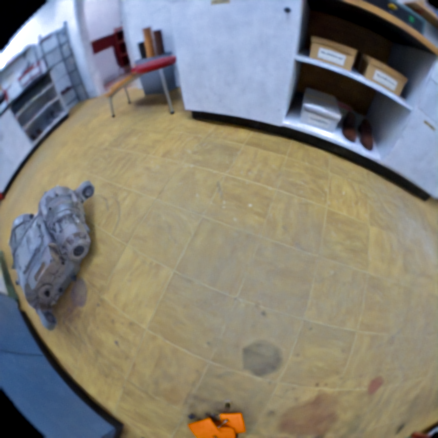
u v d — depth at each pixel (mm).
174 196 756
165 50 1090
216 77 724
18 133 753
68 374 314
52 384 165
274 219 705
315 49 495
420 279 547
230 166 844
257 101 783
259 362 452
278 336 495
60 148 1072
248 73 661
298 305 545
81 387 301
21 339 197
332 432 255
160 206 731
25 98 732
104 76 1948
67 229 468
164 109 1182
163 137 978
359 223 701
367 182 828
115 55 1895
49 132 1288
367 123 846
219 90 789
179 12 402
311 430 282
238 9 374
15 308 294
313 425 295
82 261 592
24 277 300
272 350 472
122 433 217
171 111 1106
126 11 606
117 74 2245
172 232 673
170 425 300
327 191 782
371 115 923
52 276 425
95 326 467
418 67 288
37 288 346
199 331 503
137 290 557
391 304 513
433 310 451
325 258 626
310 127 852
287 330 504
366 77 490
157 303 540
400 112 545
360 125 867
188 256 628
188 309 537
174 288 570
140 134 1014
